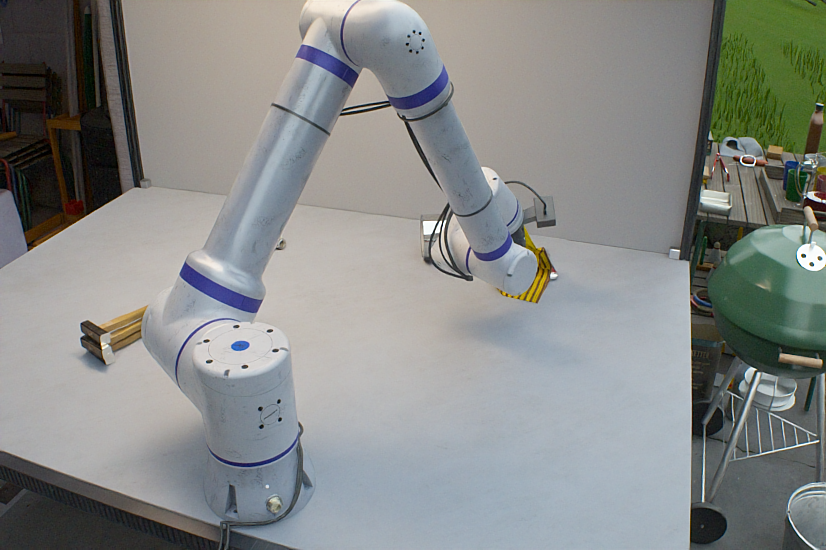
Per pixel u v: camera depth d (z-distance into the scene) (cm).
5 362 160.2
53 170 431.4
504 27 197.9
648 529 118.1
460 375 158.3
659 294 189.1
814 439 249.5
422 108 124.5
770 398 203.6
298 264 204.4
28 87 390.3
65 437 137.9
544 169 211.6
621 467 131.9
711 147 299.3
